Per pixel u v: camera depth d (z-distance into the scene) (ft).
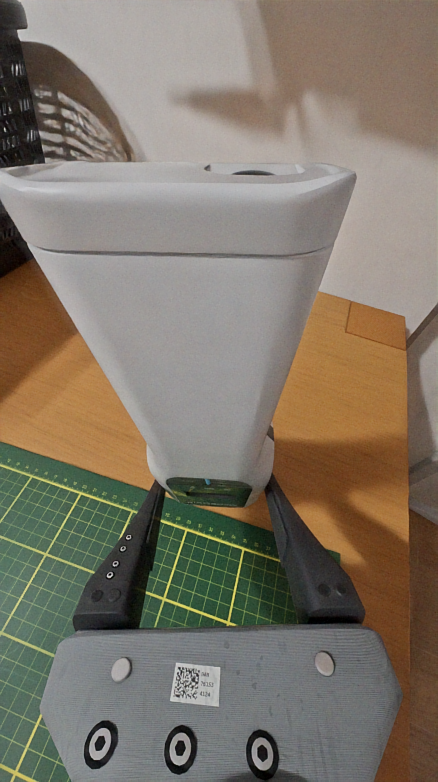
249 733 0.239
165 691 0.263
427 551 3.076
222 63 1.110
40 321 1.253
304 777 0.217
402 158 1.111
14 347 1.150
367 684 0.269
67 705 0.256
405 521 0.839
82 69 1.299
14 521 0.760
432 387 2.116
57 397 1.019
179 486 0.499
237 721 0.246
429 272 1.361
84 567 0.709
